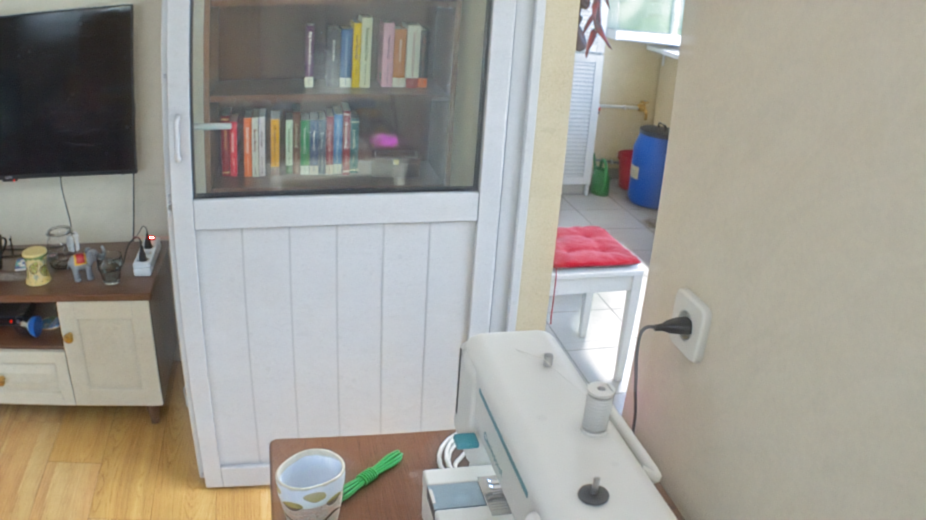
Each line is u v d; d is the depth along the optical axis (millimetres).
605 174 4816
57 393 2101
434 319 1999
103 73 2132
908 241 592
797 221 760
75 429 2167
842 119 676
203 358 1847
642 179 4695
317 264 1854
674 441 1035
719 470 912
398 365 2023
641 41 4757
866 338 650
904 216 596
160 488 1977
